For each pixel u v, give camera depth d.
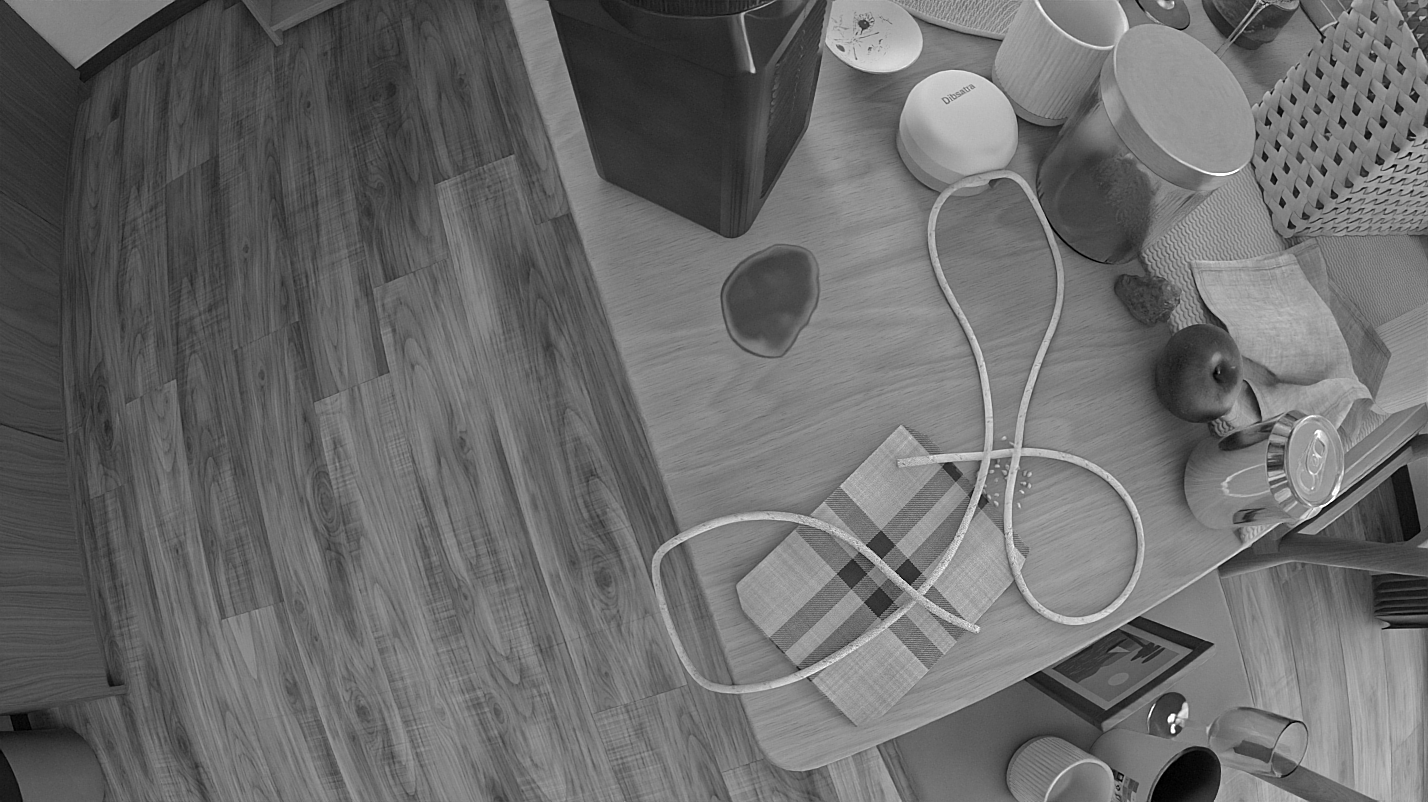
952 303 0.478
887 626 0.434
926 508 0.452
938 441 0.464
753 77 0.317
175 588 1.142
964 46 0.527
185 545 1.159
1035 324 0.478
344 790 1.065
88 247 1.305
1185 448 0.457
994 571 0.442
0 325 0.988
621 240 0.498
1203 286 0.475
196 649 1.118
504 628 1.123
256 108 1.350
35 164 1.150
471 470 1.176
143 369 1.235
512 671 1.108
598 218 0.502
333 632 1.124
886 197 0.500
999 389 0.470
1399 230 0.467
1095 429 0.462
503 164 1.289
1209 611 0.674
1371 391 0.433
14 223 1.064
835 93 0.519
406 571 1.144
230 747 1.078
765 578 0.447
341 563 1.149
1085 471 0.457
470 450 1.183
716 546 0.455
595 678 1.103
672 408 0.474
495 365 1.211
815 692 0.434
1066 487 0.455
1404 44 0.275
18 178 1.083
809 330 0.482
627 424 1.185
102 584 1.144
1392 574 1.004
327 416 1.202
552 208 1.267
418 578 1.142
